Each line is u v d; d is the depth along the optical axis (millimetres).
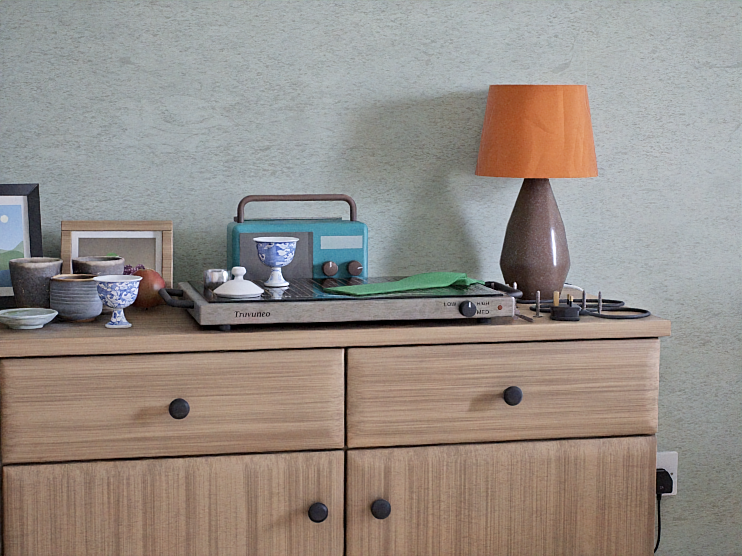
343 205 2868
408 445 2494
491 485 2512
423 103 2880
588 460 2545
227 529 2421
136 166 2775
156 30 2756
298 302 2410
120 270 2573
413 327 2455
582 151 2733
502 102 2738
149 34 2754
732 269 3058
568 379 2521
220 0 2776
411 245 2906
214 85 2790
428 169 2897
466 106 2900
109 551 2383
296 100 2827
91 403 2352
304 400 2426
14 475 2340
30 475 2346
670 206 3014
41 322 2406
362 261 2737
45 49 2717
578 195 2969
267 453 2434
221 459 2412
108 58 2743
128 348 2351
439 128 2893
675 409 3064
